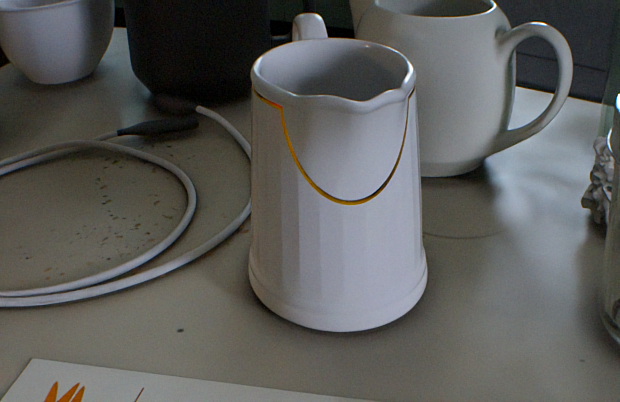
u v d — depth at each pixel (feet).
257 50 1.704
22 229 1.343
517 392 1.008
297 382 1.029
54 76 1.843
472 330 1.104
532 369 1.040
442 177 1.444
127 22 1.671
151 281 1.208
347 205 1.005
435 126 1.342
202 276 1.215
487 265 1.224
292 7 9.128
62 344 1.098
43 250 1.287
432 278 1.199
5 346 1.098
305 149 0.972
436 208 1.358
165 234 1.311
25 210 1.394
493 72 1.315
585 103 1.719
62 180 1.477
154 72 1.678
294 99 0.929
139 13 1.616
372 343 1.086
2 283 1.218
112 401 1.005
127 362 1.065
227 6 1.601
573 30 2.666
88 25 1.778
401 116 0.970
